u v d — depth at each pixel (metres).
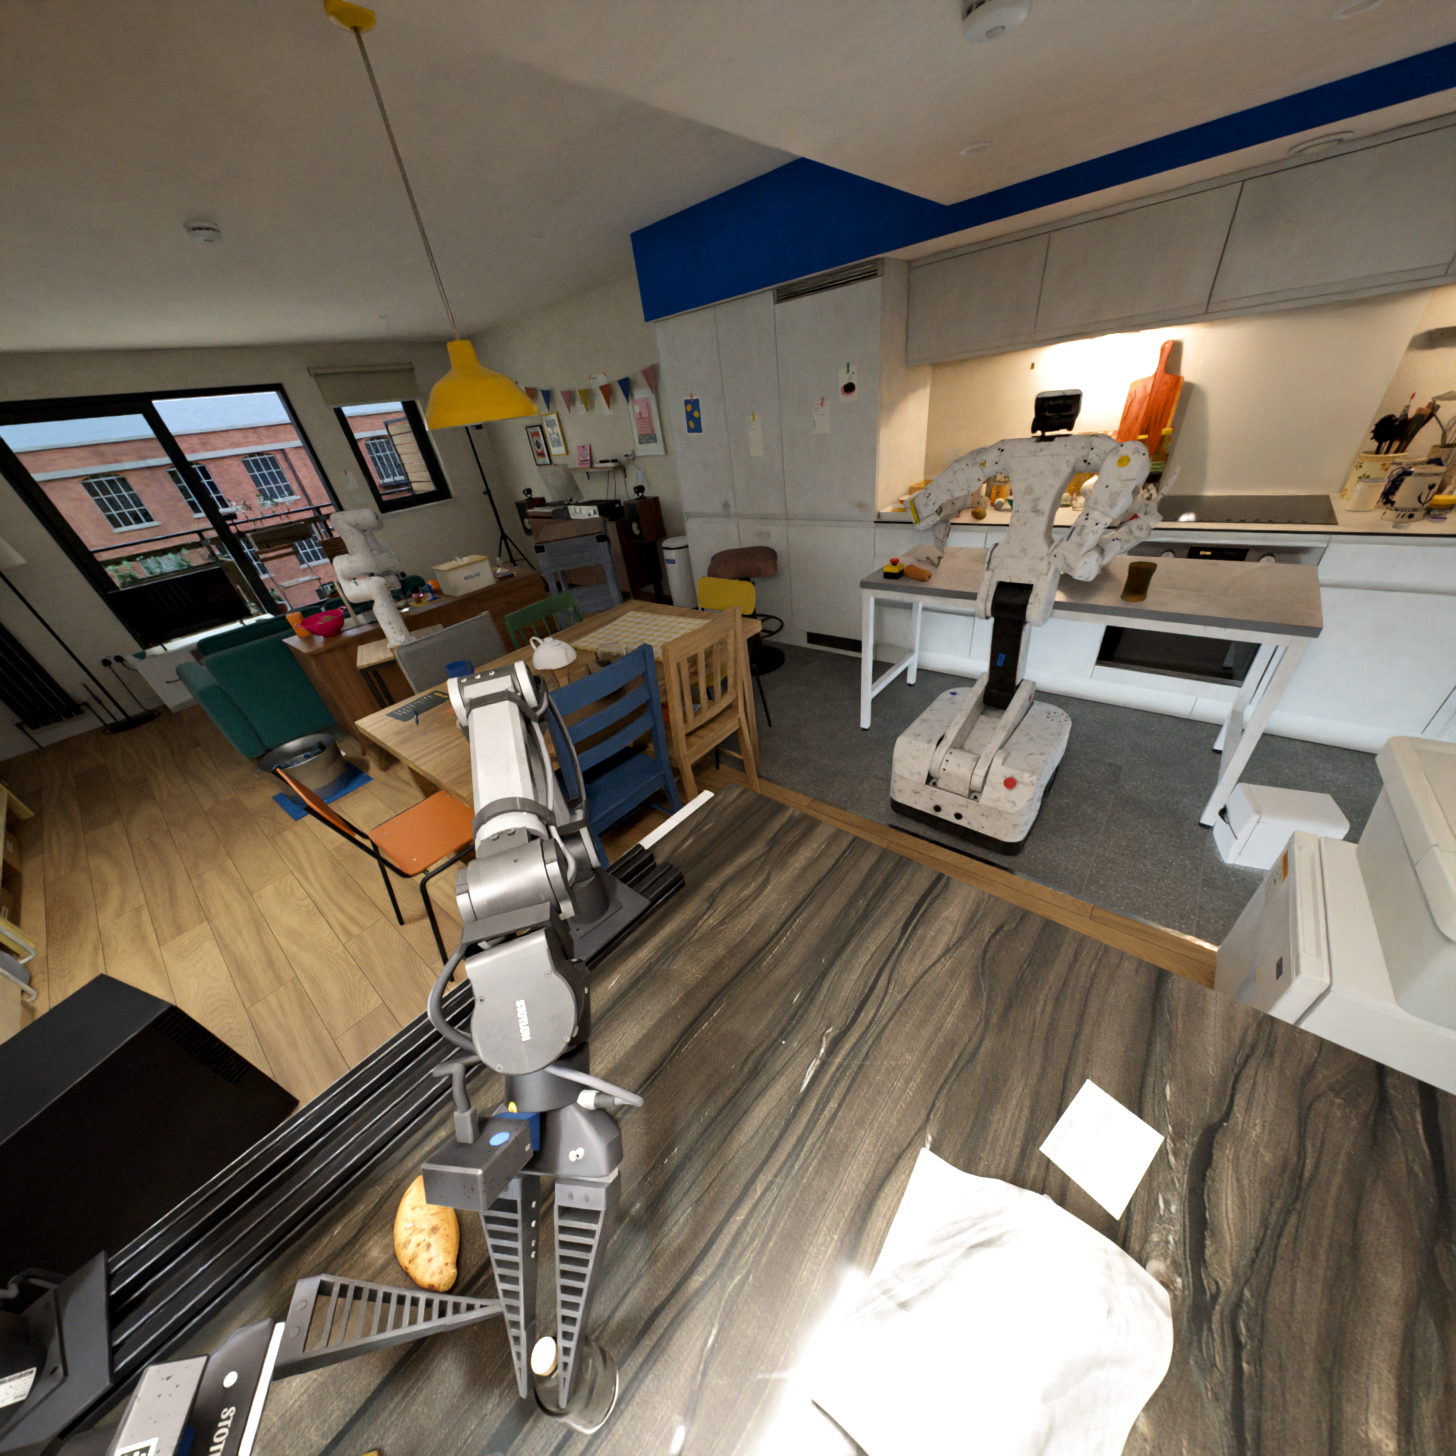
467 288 3.552
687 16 0.854
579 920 0.806
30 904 2.472
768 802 1.078
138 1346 0.484
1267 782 2.142
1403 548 1.833
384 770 3.096
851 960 0.762
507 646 3.427
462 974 1.854
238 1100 1.390
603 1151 0.339
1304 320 2.110
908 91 1.184
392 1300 0.332
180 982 1.979
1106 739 2.502
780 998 0.728
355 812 2.772
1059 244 2.181
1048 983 0.699
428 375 5.284
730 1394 0.444
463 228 2.520
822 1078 0.637
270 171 1.785
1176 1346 0.436
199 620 4.349
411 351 5.126
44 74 1.236
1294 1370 0.419
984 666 3.052
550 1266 0.526
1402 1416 0.396
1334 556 1.943
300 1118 0.635
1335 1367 0.418
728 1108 0.623
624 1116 0.629
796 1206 0.541
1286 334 2.154
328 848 2.545
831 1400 0.408
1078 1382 0.398
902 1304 0.446
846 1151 0.574
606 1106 0.352
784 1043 0.677
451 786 1.498
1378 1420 0.395
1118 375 2.523
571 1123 0.347
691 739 2.104
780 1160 0.575
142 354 3.896
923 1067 0.634
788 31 0.926
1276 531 1.990
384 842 1.806
